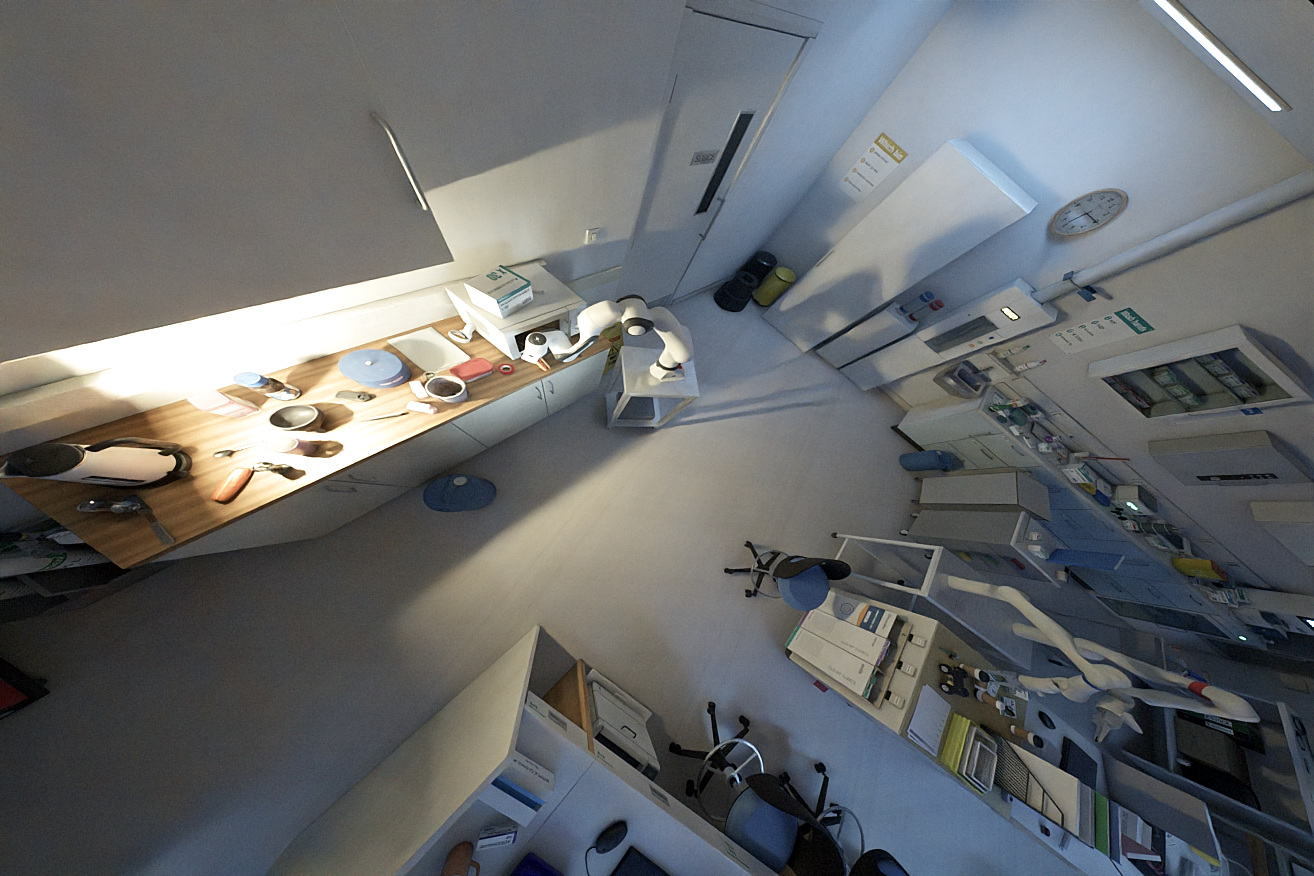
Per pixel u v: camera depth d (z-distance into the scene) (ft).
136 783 3.990
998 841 7.452
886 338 10.121
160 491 3.093
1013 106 6.072
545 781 3.359
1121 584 11.005
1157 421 8.373
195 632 4.591
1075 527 10.364
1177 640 11.595
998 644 5.973
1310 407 6.718
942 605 5.864
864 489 10.279
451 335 4.438
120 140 1.420
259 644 4.753
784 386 10.818
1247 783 8.765
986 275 8.165
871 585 8.955
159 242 1.758
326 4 1.440
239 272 2.090
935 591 5.934
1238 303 6.266
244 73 1.465
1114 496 9.798
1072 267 7.192
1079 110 5.709
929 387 11.394
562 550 6.617
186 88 1.409
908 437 11.810
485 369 4.432
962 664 5.527
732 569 7.458
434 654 5.363
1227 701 4.055
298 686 4.729
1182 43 4.805
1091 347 8.024
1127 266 6.364
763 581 7.888
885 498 10.453
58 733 3.937
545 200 4.018
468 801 2.712
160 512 3.042
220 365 3.209
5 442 2.791
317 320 3.483
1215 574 9.031
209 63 1.391
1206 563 9.172
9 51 1.138
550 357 5.081
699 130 4.635
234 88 1.483
